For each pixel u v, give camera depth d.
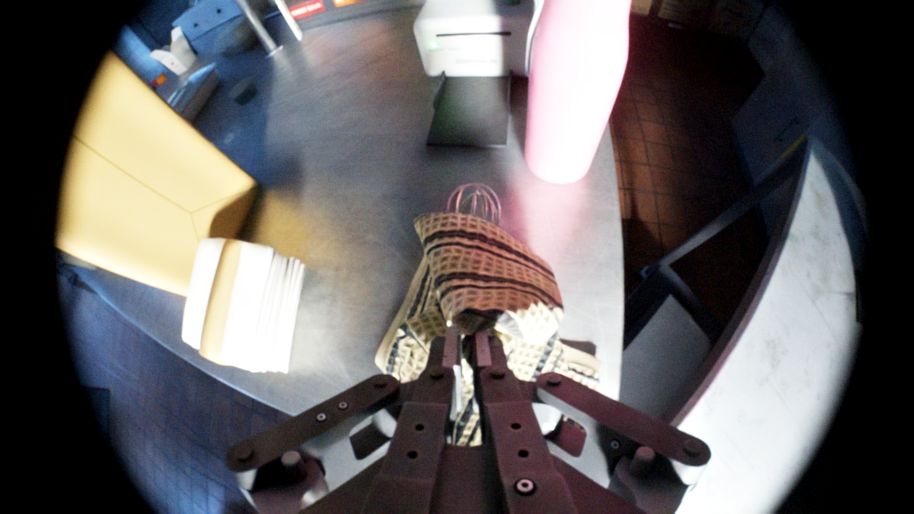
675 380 0.642
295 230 0.314
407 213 0.300
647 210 1.156
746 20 1.232
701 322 0.769
